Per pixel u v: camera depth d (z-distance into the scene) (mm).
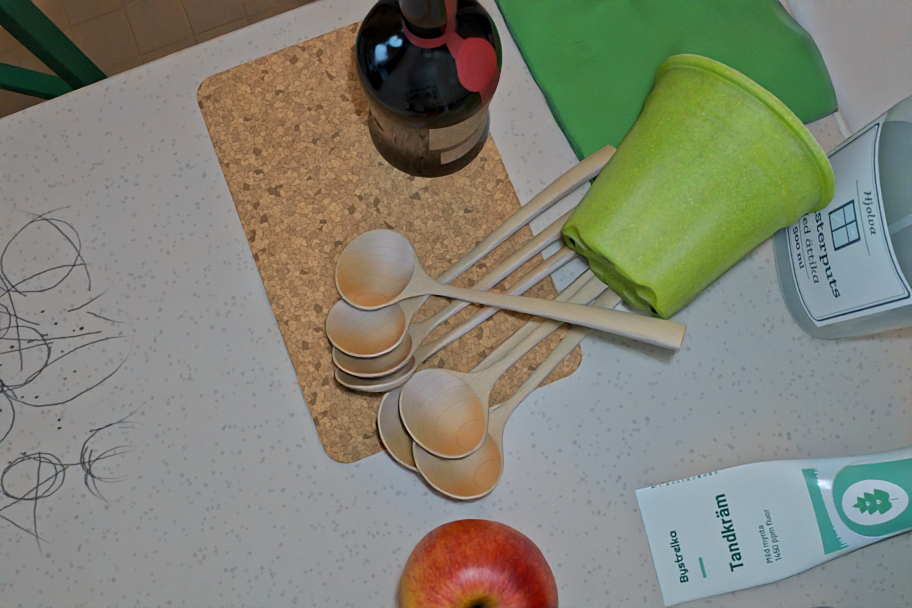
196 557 355
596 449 364
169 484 359
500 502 360
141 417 364
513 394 356
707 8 391
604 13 391
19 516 357
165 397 365
